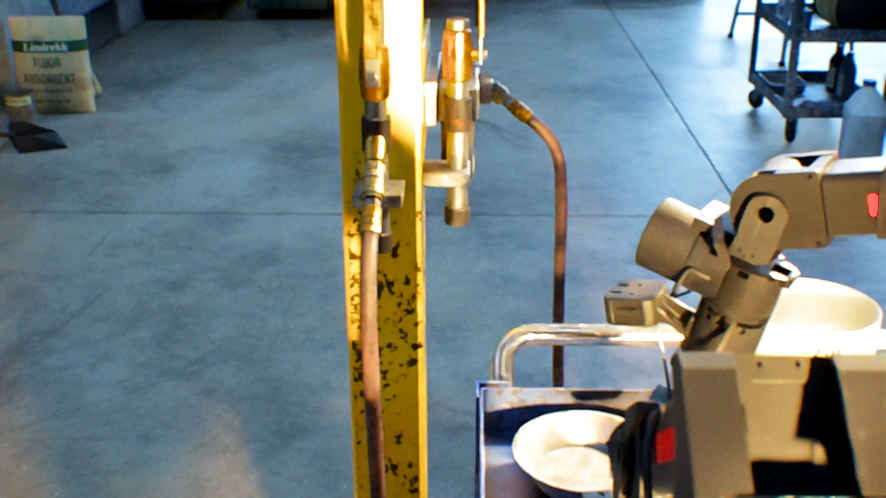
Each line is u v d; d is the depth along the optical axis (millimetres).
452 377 3001
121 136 5190
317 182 4550
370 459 1287
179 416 2815
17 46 5432
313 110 5618
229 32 7544
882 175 776
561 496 1048
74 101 5531
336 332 3259
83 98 5534
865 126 4616
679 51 6917
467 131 1389
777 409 451
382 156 1280
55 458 2636
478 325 3299
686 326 924
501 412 1189
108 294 3517
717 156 4864
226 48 7051
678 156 4866
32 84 5478
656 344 1225
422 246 1435
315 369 3046
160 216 4181
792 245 824
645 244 890
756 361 455
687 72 6379
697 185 4497
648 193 4407
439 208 4253
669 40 7238
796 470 444
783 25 4992
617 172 4659
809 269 3685
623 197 4364
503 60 6693
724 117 5465
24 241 3947
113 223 4113
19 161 4832
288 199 4356
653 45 7090
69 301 3469
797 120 5002
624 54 6840
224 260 3776
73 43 5428
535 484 1108
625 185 4500
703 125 5332
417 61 1321
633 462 659
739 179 4567
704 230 868
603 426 1147
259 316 3362
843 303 3435
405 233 1401
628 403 1180
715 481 416
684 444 435
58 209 4258
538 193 4412
